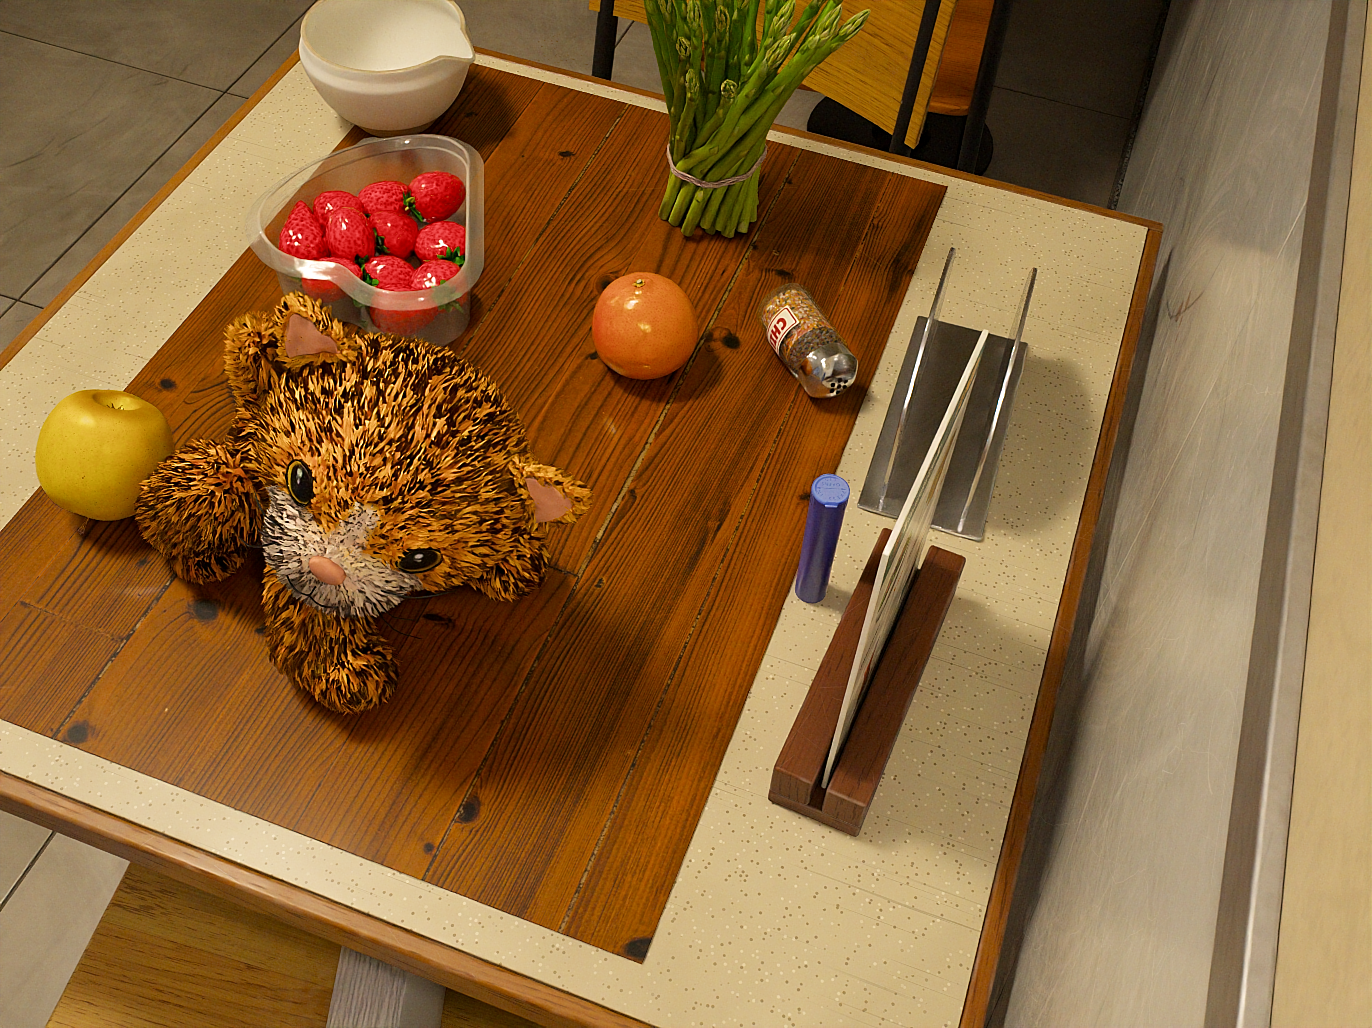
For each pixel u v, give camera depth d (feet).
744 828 2.365
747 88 2.890
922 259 3.306
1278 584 1.280
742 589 2.673
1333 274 1.530
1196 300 2.718
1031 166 7.533
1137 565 2.383
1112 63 8.187
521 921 2.246
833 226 3.361
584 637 2.588
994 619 2.660
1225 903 1.127
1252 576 1.513
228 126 3.510
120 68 7.728
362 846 2.310
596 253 3.262
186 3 8.156
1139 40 8.353
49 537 2.678
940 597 2.534
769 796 2.384
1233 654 1.487
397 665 2.533
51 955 4.623
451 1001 3.127
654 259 3.258
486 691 2.507
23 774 2.369
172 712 2.452
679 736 2.466
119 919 3.211
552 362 3.032
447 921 2.240
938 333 3.130
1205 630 1.666
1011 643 2.627
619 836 2.341
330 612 2.137
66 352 2.993
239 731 2.434
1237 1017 1.011
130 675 2.495
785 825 2.372
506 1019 3.107
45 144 7.282
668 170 3.469
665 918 2.259
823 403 2.991
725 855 2.333
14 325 6.444
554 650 2.568
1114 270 3.311
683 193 3.244
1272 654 1.224
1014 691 2.560
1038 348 3.132
